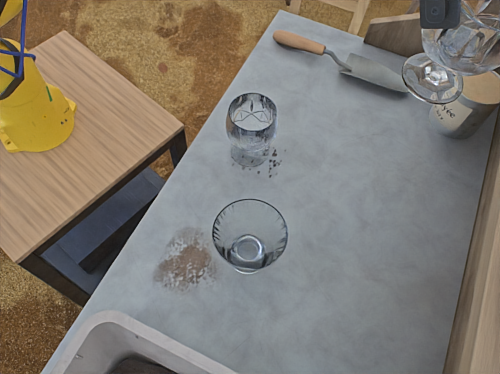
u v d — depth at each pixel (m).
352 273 0.632
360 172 0.721
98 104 1.005
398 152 0.745
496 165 0.699
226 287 0.614
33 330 1.321
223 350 0.571
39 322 1.333
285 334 0.585
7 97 0.791
